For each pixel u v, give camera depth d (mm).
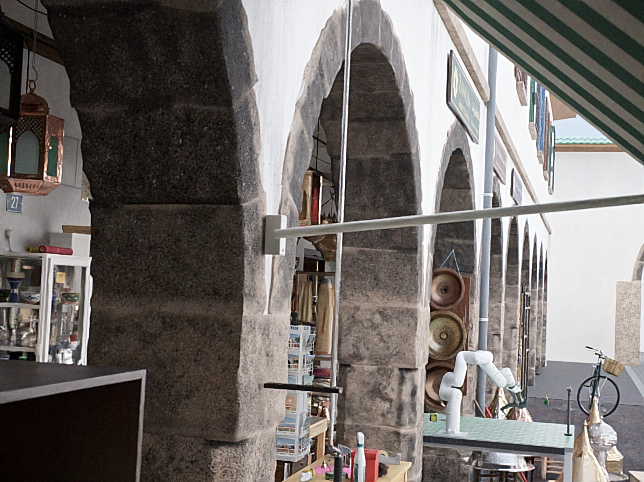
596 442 8156
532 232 17527
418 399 5615
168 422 2710
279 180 2973
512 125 12095
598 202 2522
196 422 2690
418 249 5511
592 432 8194
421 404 5721
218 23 2439
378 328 5568
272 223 2801
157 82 2563
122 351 2763
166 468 2707
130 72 2570
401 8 4799
